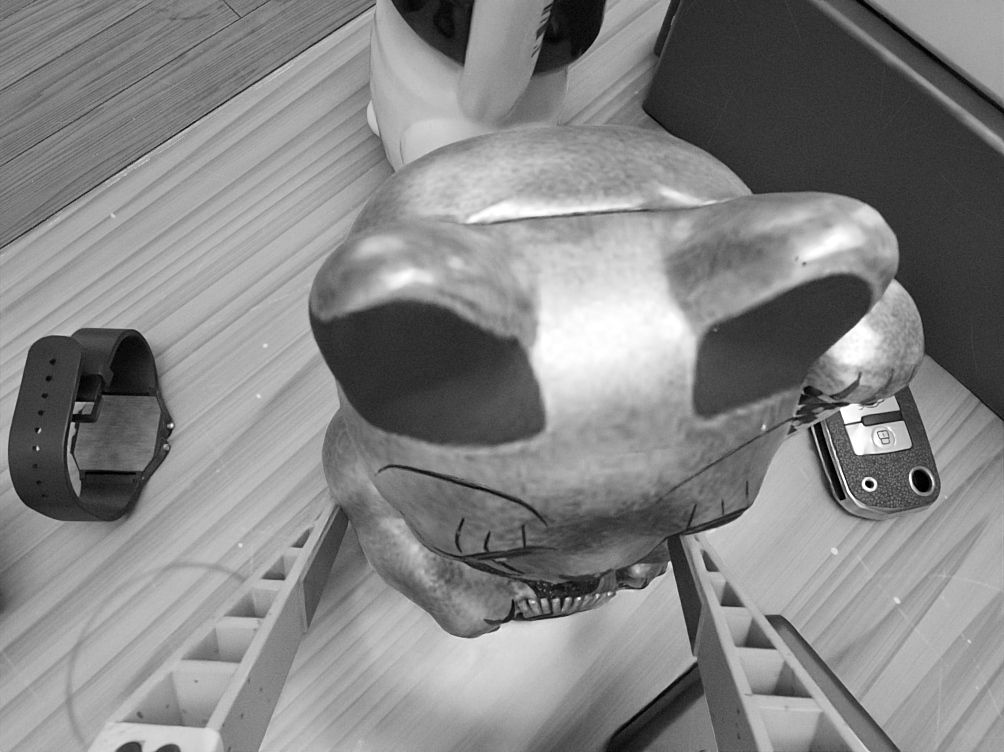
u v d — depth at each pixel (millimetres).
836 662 275
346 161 329
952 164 251
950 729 271
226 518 275
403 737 256
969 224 261
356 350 101
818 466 300
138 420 276
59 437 221
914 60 243
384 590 271
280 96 338
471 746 257
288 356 297
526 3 193
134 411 277
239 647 157
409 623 268
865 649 278
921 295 299
